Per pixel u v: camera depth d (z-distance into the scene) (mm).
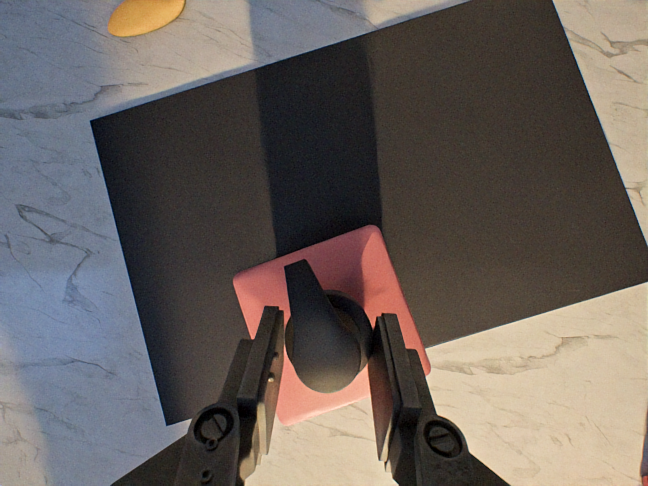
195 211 283
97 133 292
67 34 303
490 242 272
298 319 93
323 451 267
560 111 278
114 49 300
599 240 269
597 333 266
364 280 145
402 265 273
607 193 271
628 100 279
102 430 275
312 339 92
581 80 279
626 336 265
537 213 272
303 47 293
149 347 276
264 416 86
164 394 273
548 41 282
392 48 287
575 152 275
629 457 258
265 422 87
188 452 70
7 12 307
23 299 286
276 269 150
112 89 297
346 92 286
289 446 269
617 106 279
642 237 267
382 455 94
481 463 77
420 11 291
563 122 277
